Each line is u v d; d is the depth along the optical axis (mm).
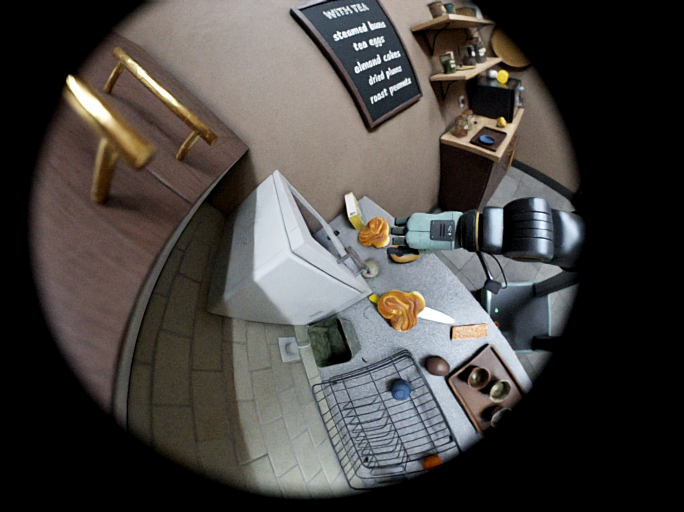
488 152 356
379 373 267
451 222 147
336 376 312
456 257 829
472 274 663
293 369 312
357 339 377
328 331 459
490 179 451
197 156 129
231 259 296
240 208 499
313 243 222
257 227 302
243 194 584
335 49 279
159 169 70
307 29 215
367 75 361
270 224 272
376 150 618
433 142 657
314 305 347
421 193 927
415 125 562
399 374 224
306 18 176
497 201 679
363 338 376
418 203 992
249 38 210
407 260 417
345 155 600
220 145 219
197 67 223
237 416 109
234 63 261
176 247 304
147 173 59
